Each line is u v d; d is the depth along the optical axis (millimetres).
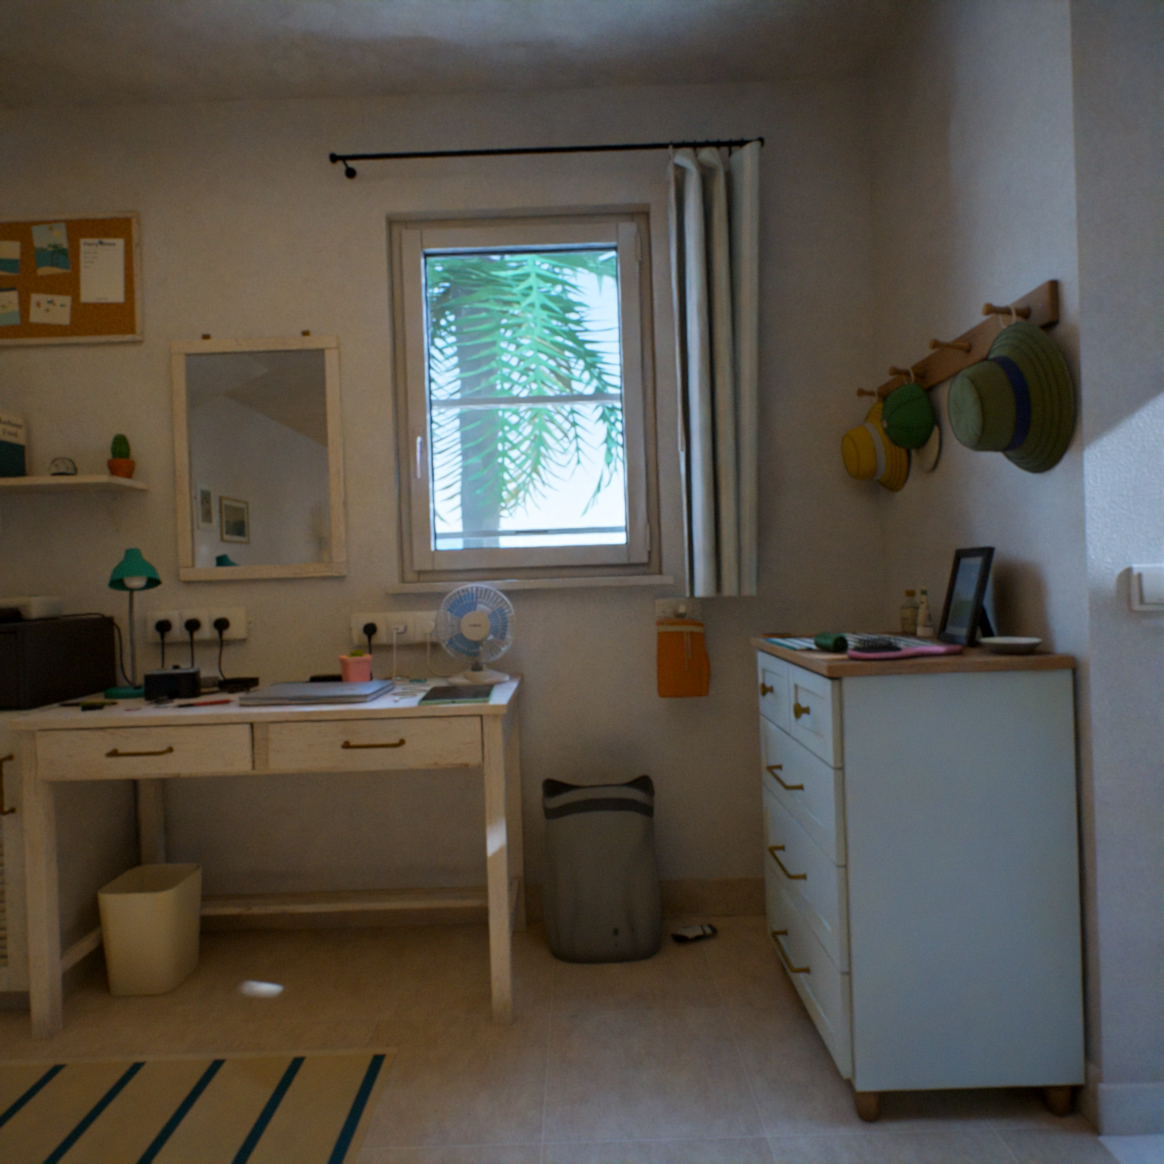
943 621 1708
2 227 2275
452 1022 1779
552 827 2065
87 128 2287
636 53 2136
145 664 2294
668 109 2280
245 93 2251
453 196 2284
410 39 2050
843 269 2280
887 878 1394
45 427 2292
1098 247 1362
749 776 2289
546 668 2290
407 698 1862
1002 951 1394
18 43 2015
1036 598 1519
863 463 2108
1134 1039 1369
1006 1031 1395
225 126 2285
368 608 2291
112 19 1942
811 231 2280
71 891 1987
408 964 2056
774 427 2284
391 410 2288
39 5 1887
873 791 1393
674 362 2284
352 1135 1419
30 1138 1441
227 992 1946
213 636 2257
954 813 1393
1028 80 1487
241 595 2292
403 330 2341
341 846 2295
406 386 2342
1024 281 1523
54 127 2287
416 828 2294
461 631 2126
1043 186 1452
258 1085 1571
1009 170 1561
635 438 2318
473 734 1746
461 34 2038
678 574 2287
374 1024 1782
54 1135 1446
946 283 1838
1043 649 1502
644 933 2022
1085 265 1362
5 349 2291
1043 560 1492
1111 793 1367
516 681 2100
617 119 2281
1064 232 1395
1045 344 1386
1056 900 1393
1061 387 1366
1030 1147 1340
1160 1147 1326
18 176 2288
